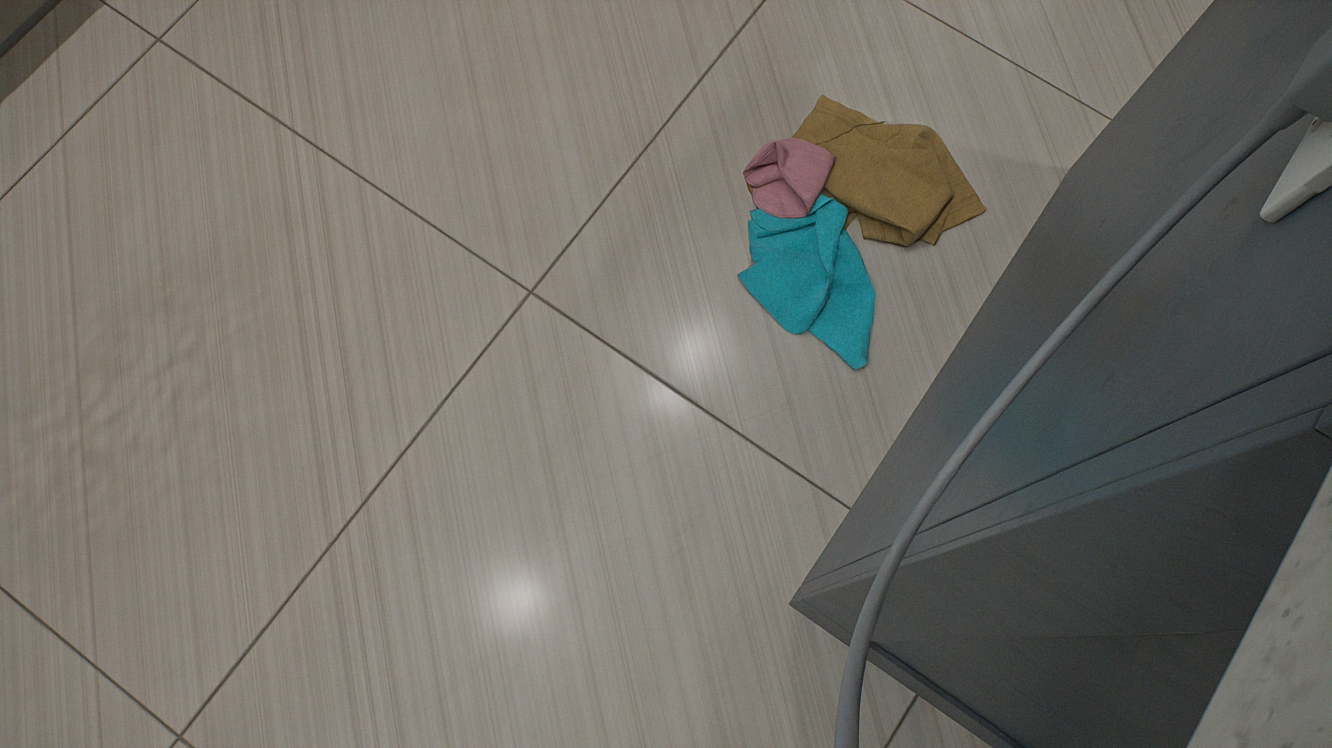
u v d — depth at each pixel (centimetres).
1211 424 24.0
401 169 111.4
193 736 94.0
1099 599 36.1
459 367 104.6
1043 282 70.5
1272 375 22.5
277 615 97.3
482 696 95.1
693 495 100.8
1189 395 26.8
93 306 106.6
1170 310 34.0
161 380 104.2
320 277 107.5
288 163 111.5
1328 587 10.0
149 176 111.1
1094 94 114.4
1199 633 34.3
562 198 110.3
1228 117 45.6
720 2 117.7
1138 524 28.2
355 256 108.2
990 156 111.9
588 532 99.7
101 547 99.1
